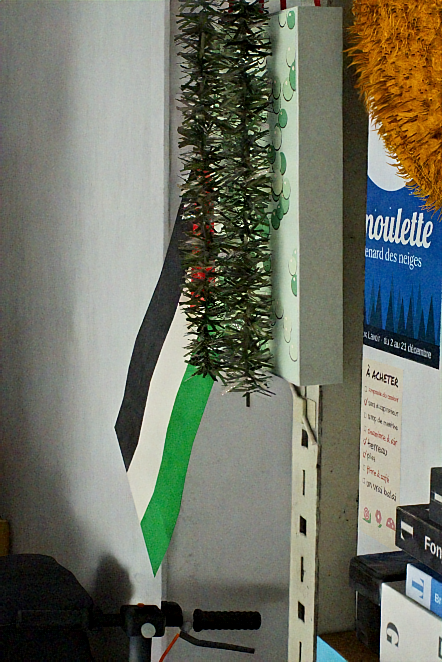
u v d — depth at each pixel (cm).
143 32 232.1
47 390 326.8
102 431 272.4
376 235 210.3
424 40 48.0
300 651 91.5
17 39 349.0
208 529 231.5
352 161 85.1
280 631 239.0
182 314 107.2
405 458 203.7
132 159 242.2
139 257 240.0
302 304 79.1
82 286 285.4
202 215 88.9
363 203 85.8
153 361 110.7
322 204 78.6
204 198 88.9
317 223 78.7
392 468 207.7
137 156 238.8
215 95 91.1
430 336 194.2
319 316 79.6
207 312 90.0
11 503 384.3
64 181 299.2
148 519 108.2
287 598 238.6
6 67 366.6
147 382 111.3
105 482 271.4
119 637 264.5
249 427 231.4
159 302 111.6
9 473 385.9
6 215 375.2
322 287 79.4
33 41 328.2
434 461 194.6
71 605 243.9
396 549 207.5
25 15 337.1
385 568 84.9
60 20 297.2
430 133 49.4
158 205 222.7
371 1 50.4
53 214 312.2
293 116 77.8
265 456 233.2
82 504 293.0
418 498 200.0
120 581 262.1
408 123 49.9
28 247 344.5
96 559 281.7
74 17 283.6
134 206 242.0
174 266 109.8
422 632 77.7
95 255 272.8
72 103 288.5
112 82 254.3
